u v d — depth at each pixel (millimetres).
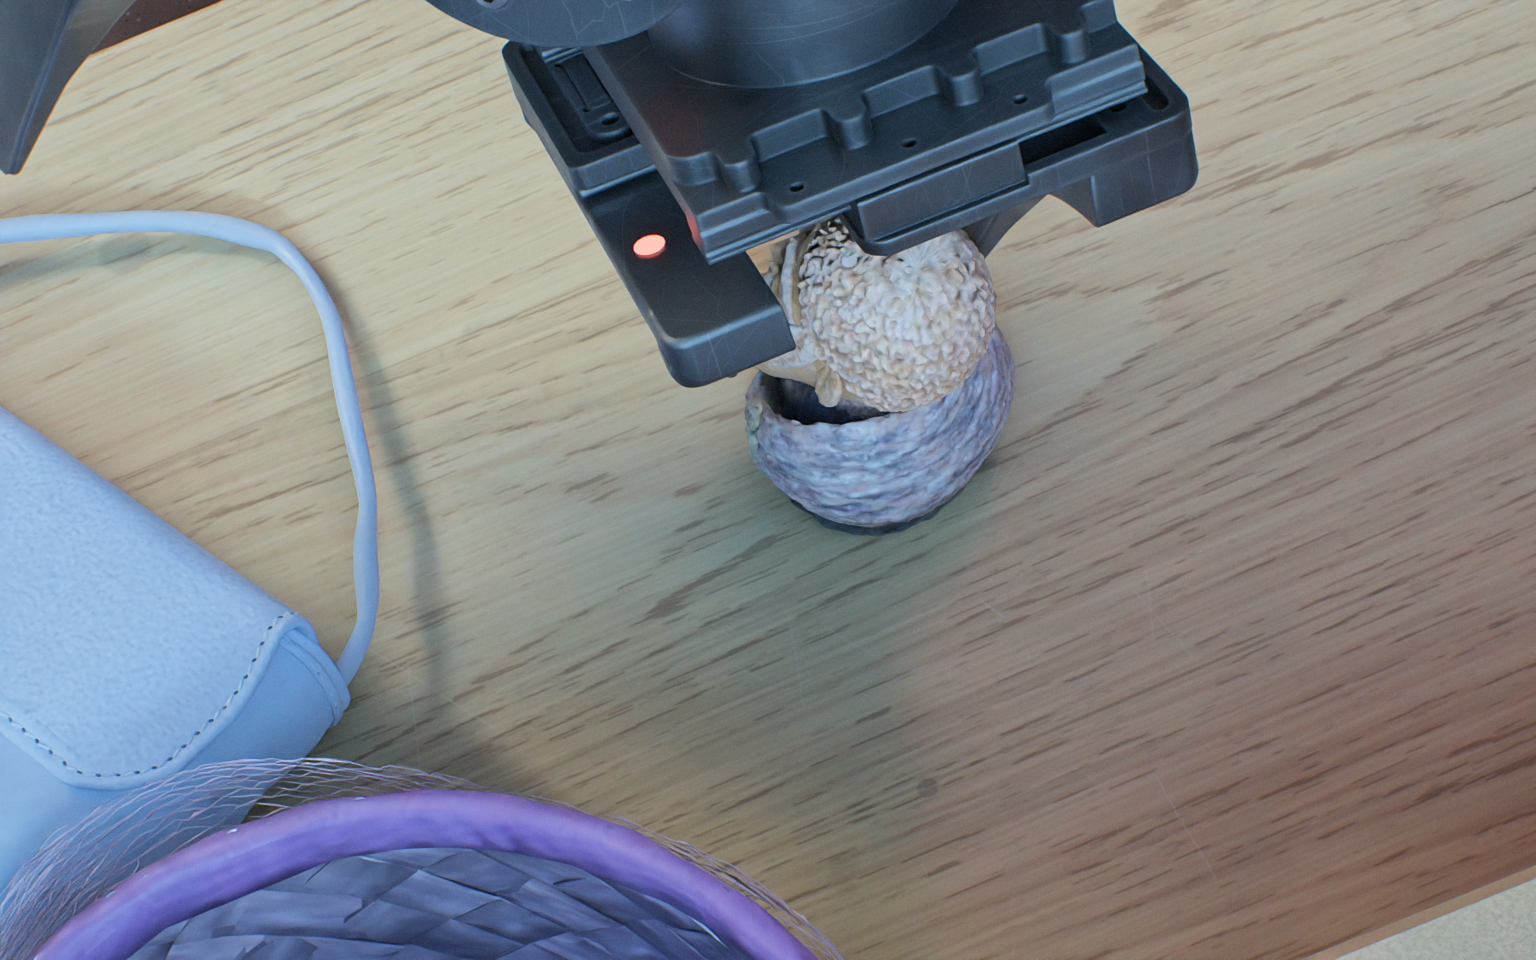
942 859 628
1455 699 629
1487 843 614
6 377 715
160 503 693
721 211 529
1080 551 657
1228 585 648
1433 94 698
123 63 754
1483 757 622
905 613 655
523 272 709
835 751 643
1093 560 655
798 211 525
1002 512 663
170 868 549
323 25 751
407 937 593
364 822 545
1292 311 677
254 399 703
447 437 691
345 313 710
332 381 702
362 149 731
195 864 549
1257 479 659
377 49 745
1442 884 611
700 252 551
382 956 598
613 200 569
